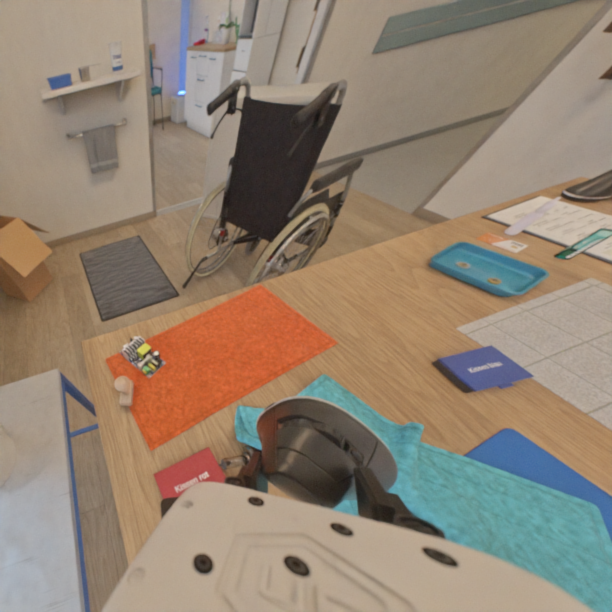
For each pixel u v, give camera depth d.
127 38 1.334
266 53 2.314
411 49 1.816
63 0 1.173
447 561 0.050
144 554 0.066
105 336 0.516
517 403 0.343
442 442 0.328
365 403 0.366
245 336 0.465
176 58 3.550
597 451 0.301
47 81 1.370
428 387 0.371
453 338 0.412
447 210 1.622
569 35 2.115
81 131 1.597
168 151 3.254
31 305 1.757
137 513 0.326
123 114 1.594
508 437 0.320
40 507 0.402
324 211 0.999
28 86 1.363
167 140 3.528
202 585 0.053
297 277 0.544
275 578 0.052
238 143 0.984
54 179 1.772
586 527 0.261
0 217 1.541
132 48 1.370
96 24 1.262
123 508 0.331
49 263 2.047
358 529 0.063
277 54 2.352
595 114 1.091
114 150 1.693
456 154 2.221
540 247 0.503
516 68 2.210
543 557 0.253
